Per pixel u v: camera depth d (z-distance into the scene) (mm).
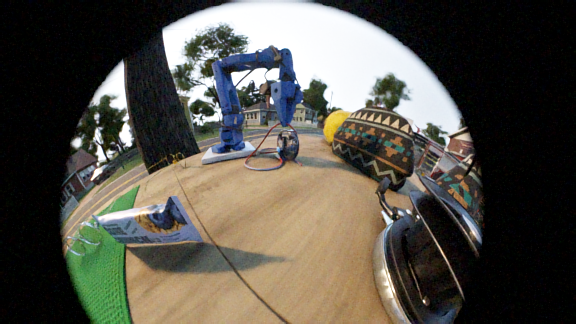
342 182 206
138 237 74
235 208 146
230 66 132
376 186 208
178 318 53
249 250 104
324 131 491
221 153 289
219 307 65
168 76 590
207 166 265
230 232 118
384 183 120
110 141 9762
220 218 133
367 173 245
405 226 85
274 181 198
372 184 213
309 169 243
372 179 235
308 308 67
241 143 305
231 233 117
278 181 198
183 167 274
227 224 126
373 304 60
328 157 333
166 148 1079
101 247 69
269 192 173
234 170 235
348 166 286
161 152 1051
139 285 61
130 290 53
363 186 202
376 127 184
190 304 63
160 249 95
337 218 134
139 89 415
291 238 114
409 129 119
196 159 327
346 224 127
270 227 124
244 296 74
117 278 53
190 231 92
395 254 64
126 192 199
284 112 195
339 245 106
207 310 62
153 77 437
